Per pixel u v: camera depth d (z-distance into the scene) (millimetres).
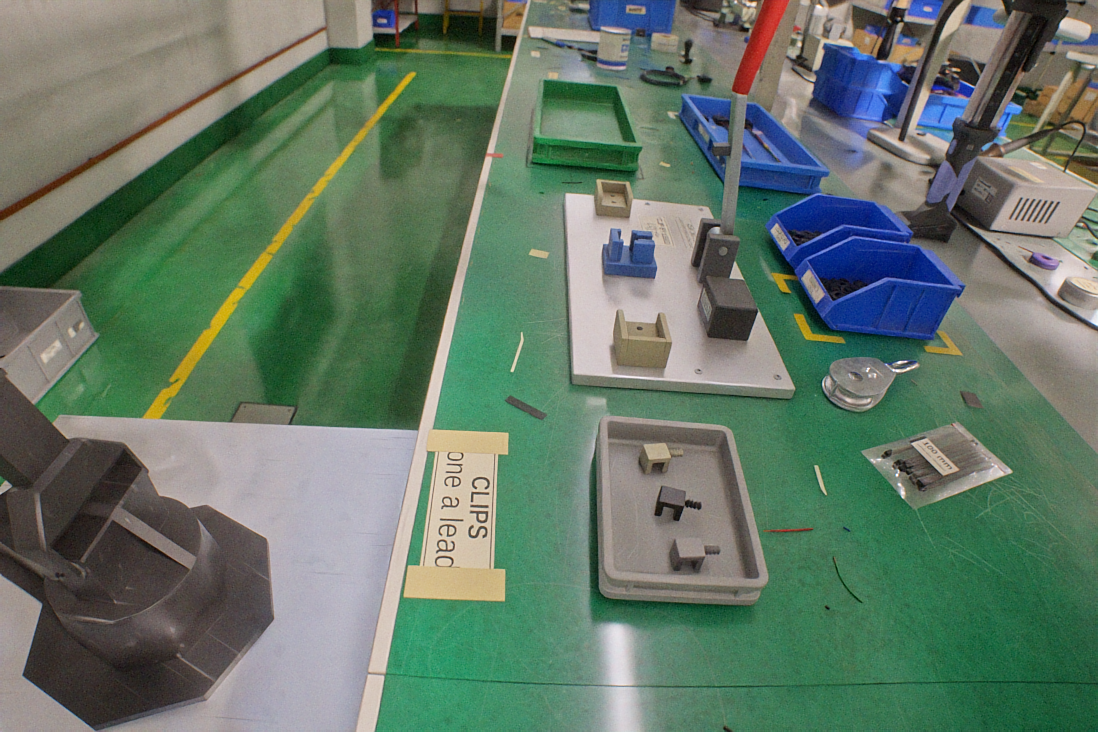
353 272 2195
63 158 2017
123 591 426
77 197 2105
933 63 1326
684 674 354
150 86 2469
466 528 425
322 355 1815
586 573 405
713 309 589
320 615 515
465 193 2808
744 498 427
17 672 446
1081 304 776
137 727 425
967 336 686
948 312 727
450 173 2989
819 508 463
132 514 434
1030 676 361
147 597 425
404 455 671
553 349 594
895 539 443
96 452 410
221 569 510
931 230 889
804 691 348
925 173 1182
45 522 365
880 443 526
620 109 1173
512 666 351
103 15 2143
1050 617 396
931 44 1143
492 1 6177
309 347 1840
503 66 4970
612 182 824
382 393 1707
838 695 347
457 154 3207
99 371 1675
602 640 368
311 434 682
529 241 764
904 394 586
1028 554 438
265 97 3606
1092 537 456
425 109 3830
